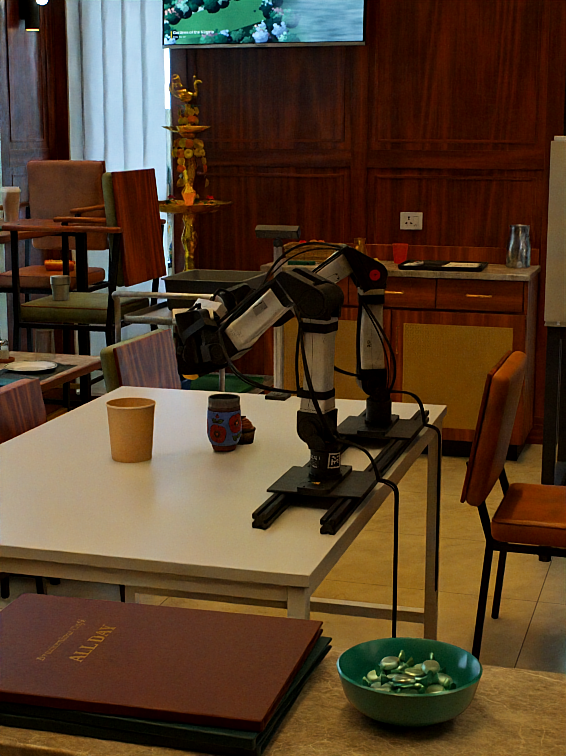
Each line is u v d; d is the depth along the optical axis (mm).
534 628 4199
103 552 2401
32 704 1097
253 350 6988
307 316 2651
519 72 6319
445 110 6457
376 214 6651
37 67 6863
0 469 2976
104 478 2901
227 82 6762
